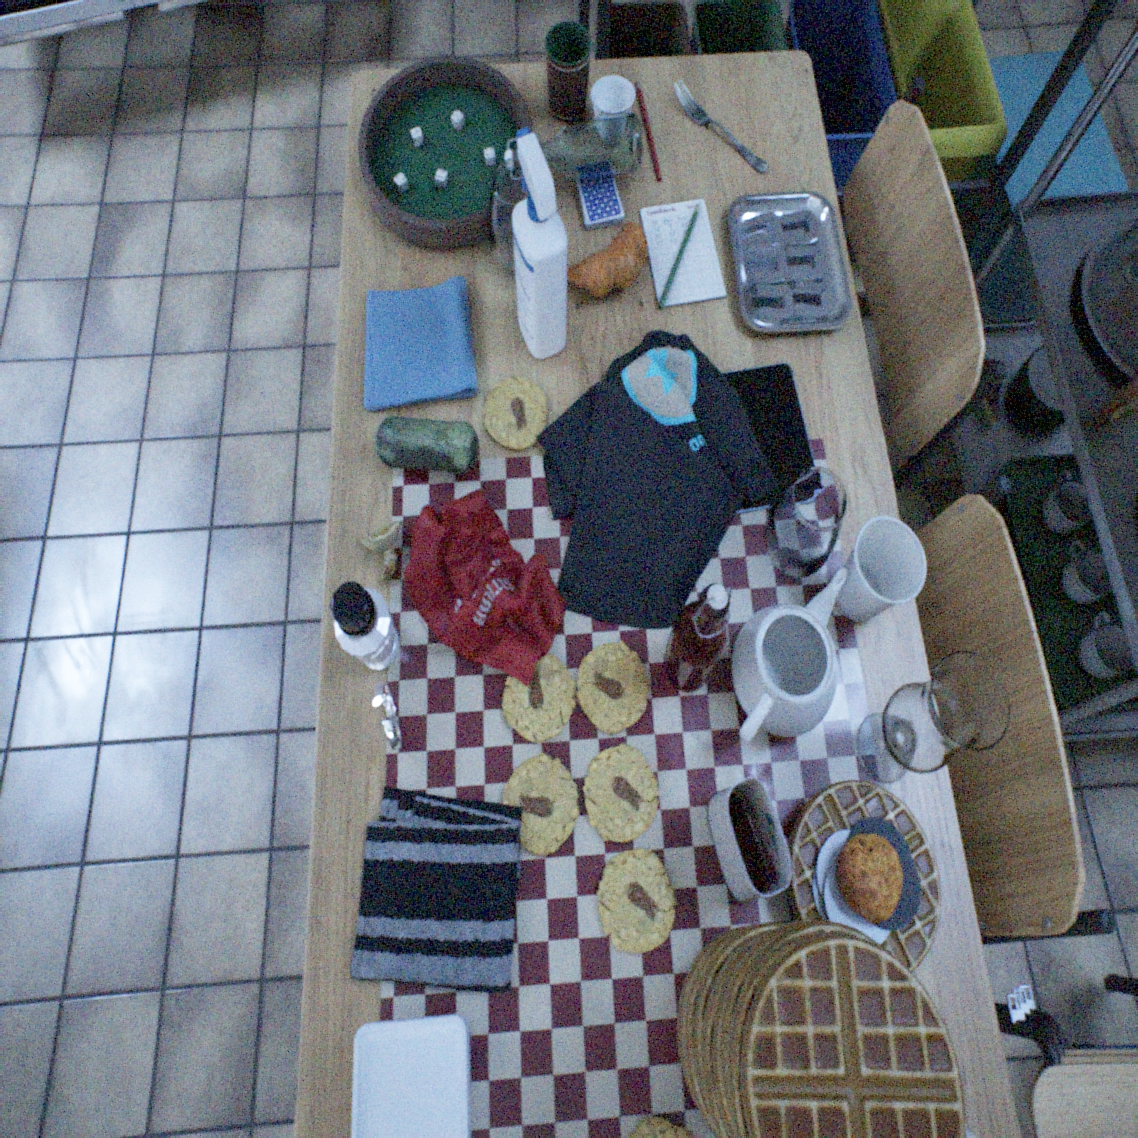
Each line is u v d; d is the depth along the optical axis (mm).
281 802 1608
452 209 1137
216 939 1526
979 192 1649
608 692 913
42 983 1501
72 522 1797
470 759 900
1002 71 1820
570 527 991
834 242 1115
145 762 1630
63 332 1955
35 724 1653
